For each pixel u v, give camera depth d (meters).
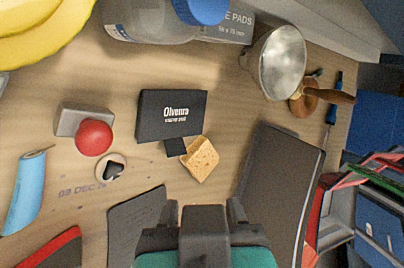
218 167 0.427
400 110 0.899
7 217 0.243
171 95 0.328
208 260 0.139
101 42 0.280
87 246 0.301
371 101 0.848
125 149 0.315
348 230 0.700
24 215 0.244
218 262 0.139
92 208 0.297
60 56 0.256
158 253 0.155
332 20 0.486
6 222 0.243
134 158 0.324
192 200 0.398
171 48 0.338
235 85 0.429
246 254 0.153
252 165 0.475
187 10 0.152
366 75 0.937
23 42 0.119
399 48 0.212
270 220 0.367
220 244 0.140
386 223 2.331
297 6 0.412
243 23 0.298
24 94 0.241
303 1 0.404
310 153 0.341
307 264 1.491
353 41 0.576
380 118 0.820
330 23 0.492
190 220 0.154
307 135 0.614
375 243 1.924
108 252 0.315
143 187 0.338
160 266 0.147
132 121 0.316
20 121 0.243
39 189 0.248
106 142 0.215
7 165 0.244
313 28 0.453
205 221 0.153
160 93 0.317
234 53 0.418
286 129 0.549
